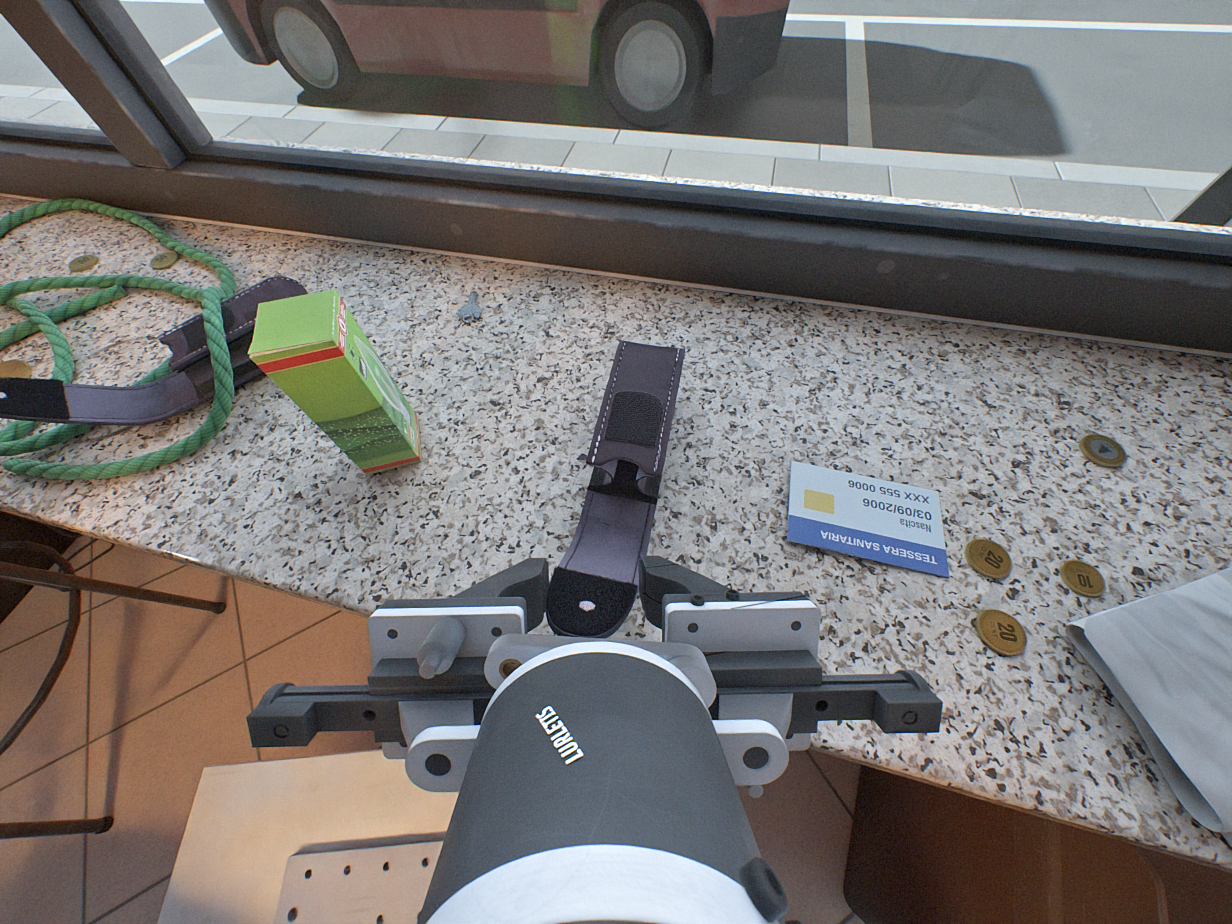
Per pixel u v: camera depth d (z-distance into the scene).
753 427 0.300
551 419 0.311
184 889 0.408
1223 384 0.299
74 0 0.335
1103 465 0.272
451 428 0.311
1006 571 0.242
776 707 0.114
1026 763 0.201
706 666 0.107
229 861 0.416
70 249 0.447
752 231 0.328
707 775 0.074
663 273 0.373
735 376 0.323
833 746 0.208
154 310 0.392
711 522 0.267
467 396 0.325
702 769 0.075
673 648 0.110
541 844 0.058
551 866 0.055
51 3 0.326
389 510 0.281
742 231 0.329
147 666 0.963
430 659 0.109
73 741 0.897
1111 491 0.264
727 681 0.120
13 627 1.020
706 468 0.285
